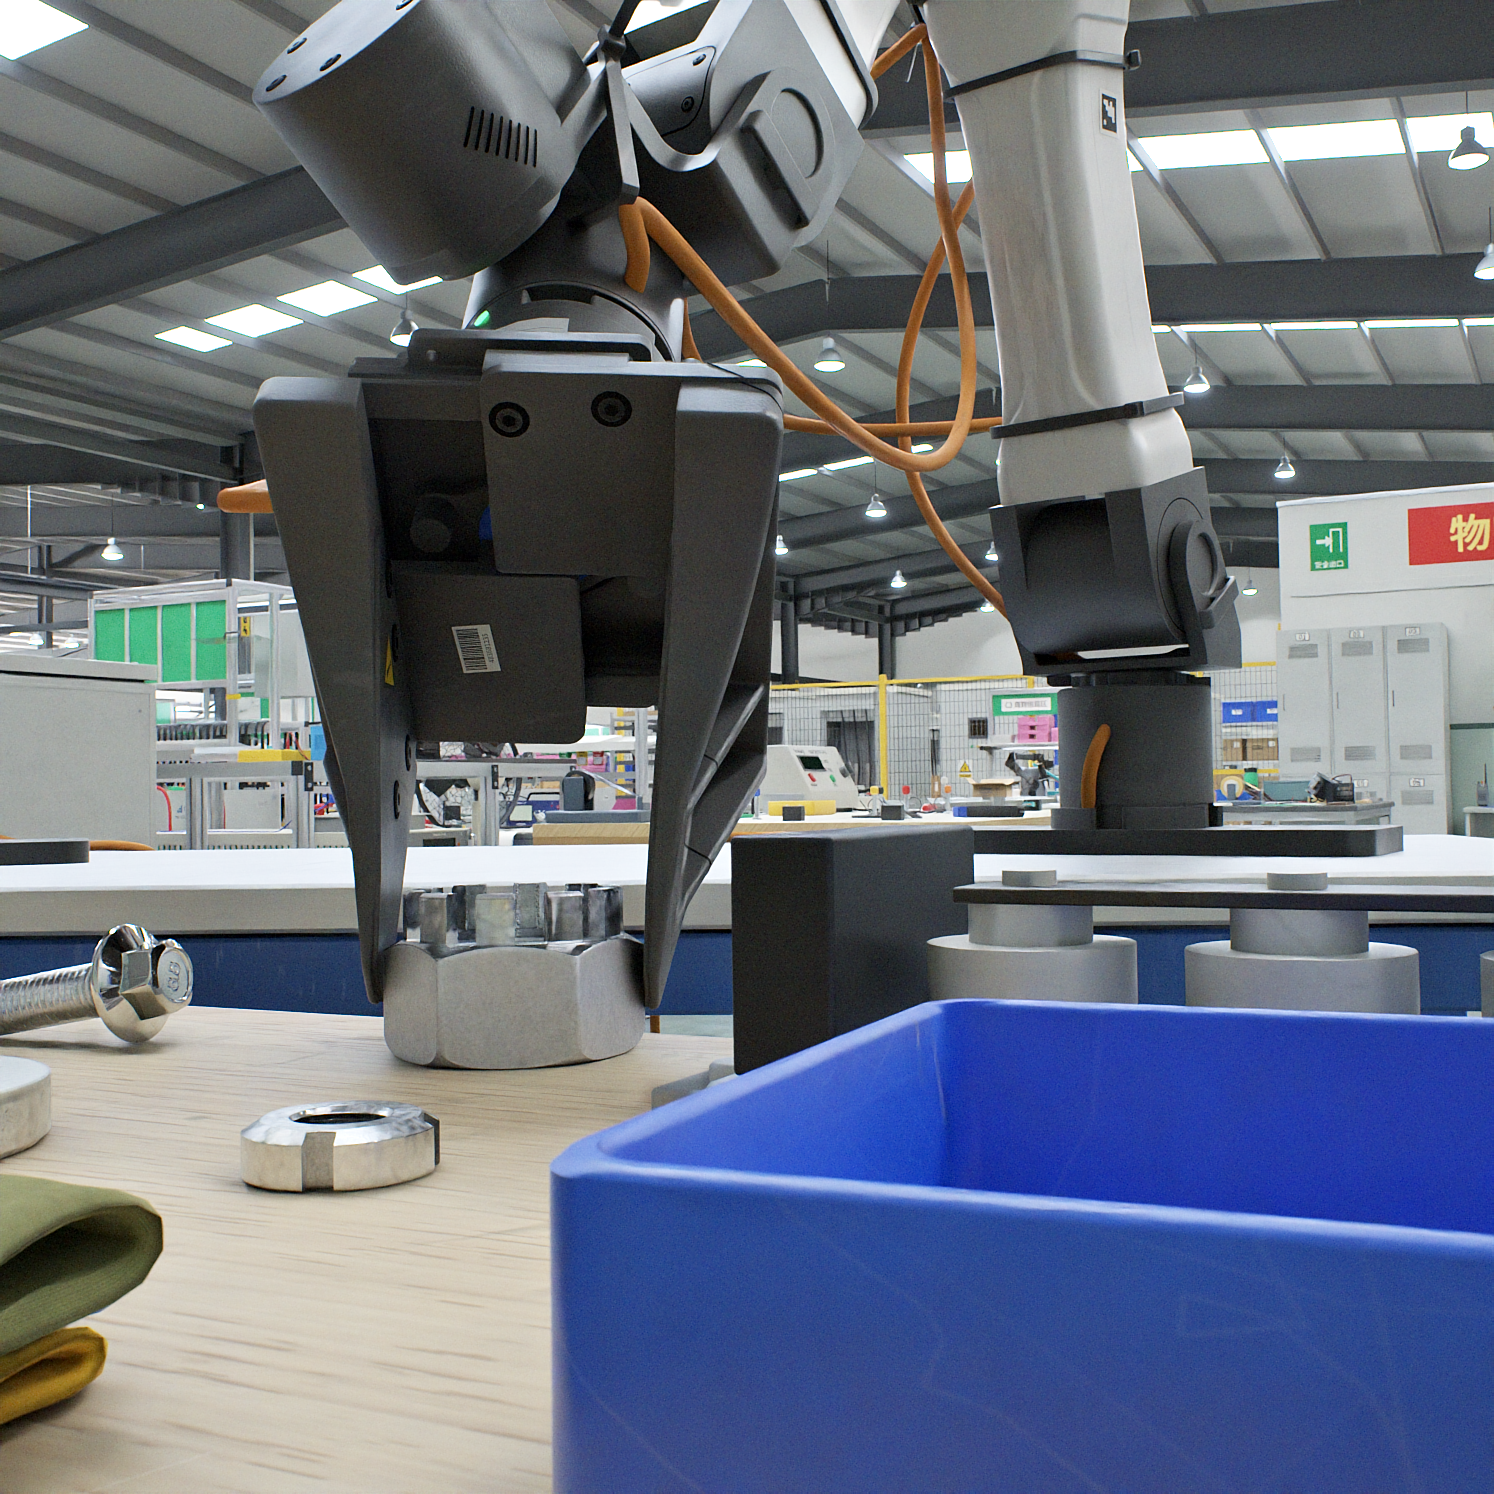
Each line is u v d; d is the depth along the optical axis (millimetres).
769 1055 234
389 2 381
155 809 4321
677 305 440
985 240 652
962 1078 175
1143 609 648
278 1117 233
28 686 3980
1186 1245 86
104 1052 349
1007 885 247
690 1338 97
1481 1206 155
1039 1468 89
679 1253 98
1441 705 9474
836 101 483
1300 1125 162
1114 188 645
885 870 248
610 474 349
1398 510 10010
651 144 431
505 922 321
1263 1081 163
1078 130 623
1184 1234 86
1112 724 671
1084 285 633
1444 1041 157
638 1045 347
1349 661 9701
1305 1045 162
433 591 371
